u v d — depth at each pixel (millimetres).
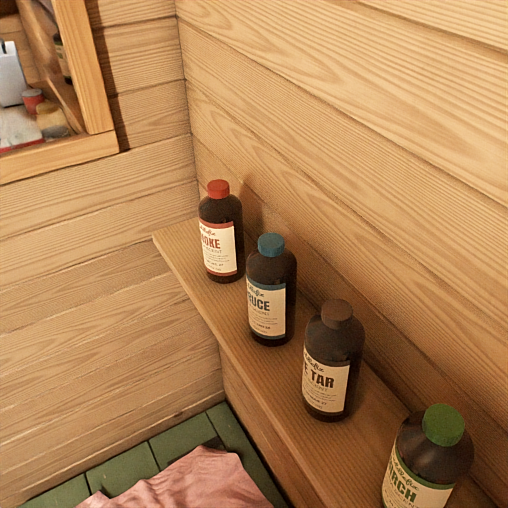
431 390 486
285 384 560
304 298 666
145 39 724
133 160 822
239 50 593
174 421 1300
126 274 948
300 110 521
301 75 496
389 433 512
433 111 362
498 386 401
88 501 1122
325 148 504
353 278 543
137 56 732
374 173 448
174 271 730
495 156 328
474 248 373
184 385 1240
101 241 877
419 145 386
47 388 1004
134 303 999
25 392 980
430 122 368
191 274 706
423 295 446
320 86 474
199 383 1264
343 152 479
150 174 854
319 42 452
